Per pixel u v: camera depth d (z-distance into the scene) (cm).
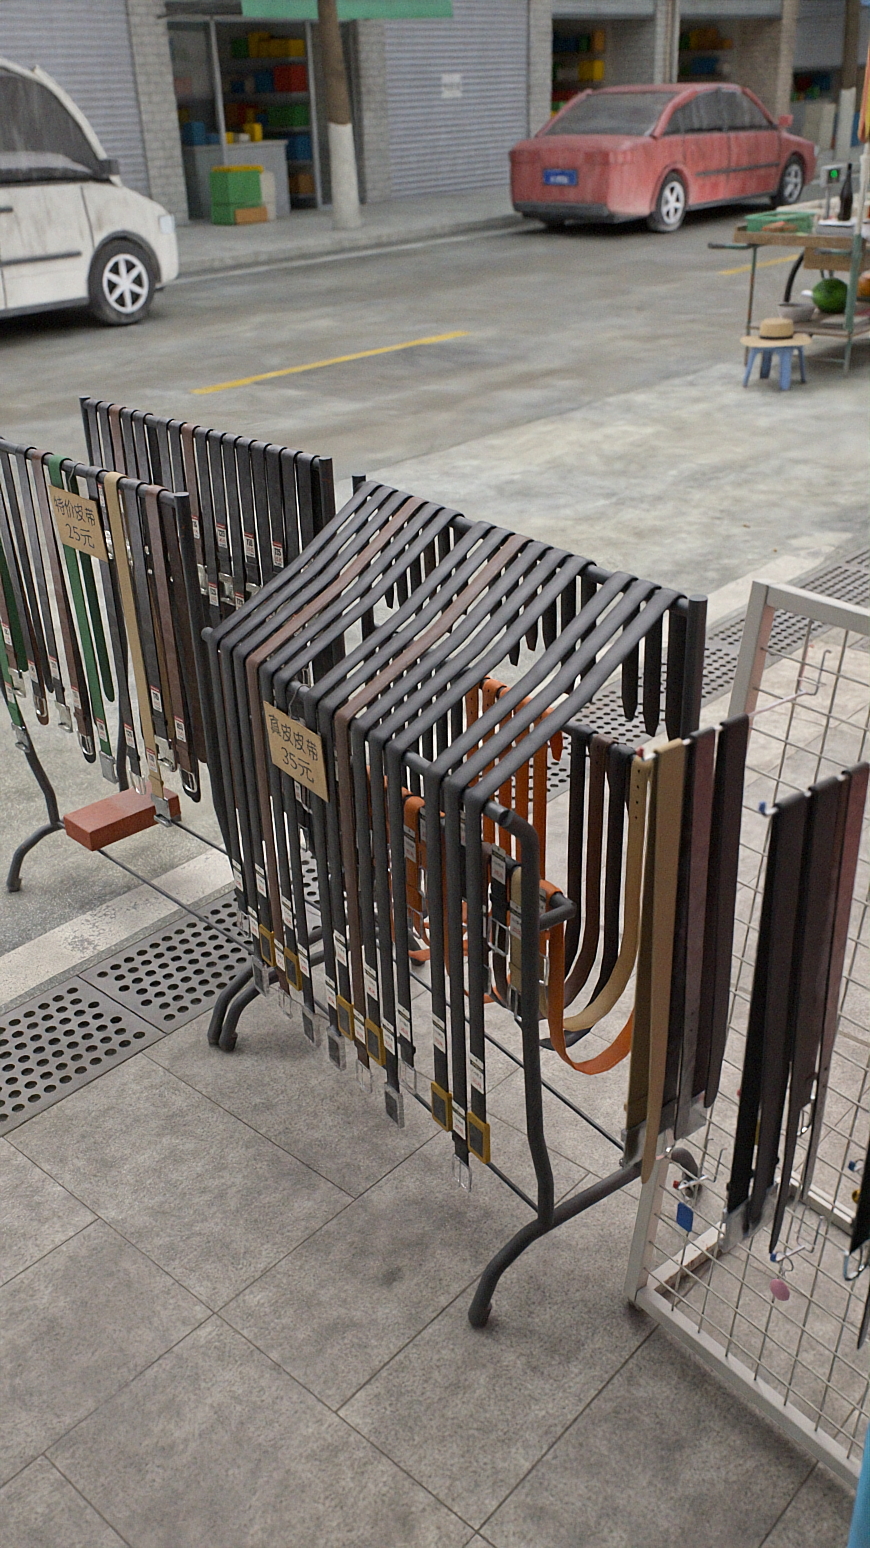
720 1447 179.8
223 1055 255.0
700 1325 189.3
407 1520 172.1
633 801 192.0
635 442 666.8
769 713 382.6
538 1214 198.7
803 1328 174.0
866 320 799.0
